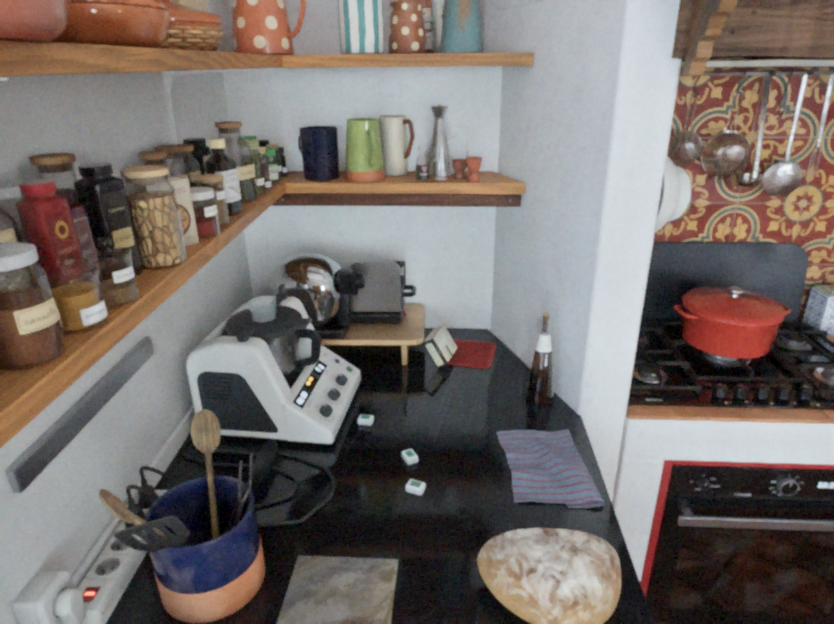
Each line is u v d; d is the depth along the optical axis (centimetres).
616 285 131.2
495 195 156.5
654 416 144.2
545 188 146.7
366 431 139.2
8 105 81.2
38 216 70.6
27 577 84.8
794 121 164.8
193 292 144.6
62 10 51.8
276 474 124.9
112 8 73.8
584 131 127.4
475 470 125.6
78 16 72.3
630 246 127.4
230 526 98.5
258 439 136.6
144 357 116.7
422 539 107.5
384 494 118.8
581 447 132.8
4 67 50.8
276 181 159.6
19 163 83.4
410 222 179.9
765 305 162.0
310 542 107.0
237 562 90.8
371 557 103.7
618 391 142.2
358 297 171.1
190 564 86.6
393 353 176.6
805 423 142.5
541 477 123.0
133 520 83.7
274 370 128.7
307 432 131.7
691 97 163.1
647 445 148.1
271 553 104.7
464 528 109.9
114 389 105.6
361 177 156.9
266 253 186.7
